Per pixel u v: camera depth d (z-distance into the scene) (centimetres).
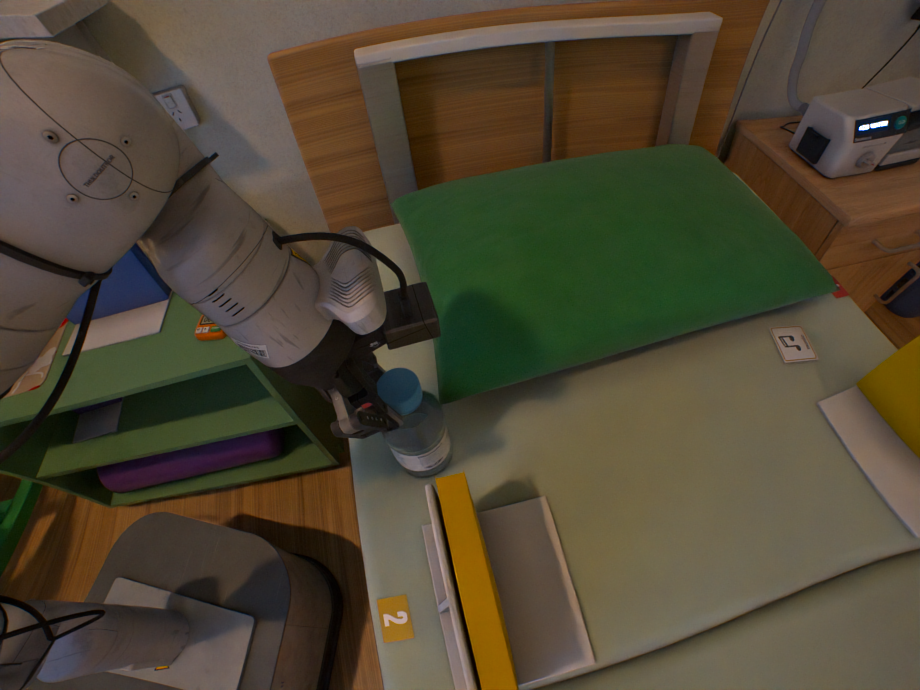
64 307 18.6
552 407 58.4
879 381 50.9
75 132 13.5
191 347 75.2
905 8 85.0
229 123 76.4
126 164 15.0
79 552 108.0
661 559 46.2
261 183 89.3
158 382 71.6
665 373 59.8
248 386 98.7
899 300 129.7
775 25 80.8
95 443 92.6
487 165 88.7
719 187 64.5
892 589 41.0
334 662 91.2
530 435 56.4
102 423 95.1
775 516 47.0
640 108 83.1
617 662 41.5
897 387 48.6
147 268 75.5
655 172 65.9
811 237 85.9
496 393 60.2
